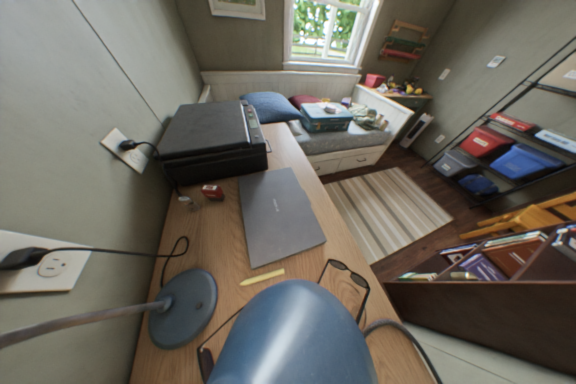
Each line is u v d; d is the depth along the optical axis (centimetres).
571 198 84.9
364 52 152.3
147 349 23.8
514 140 119.6
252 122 53.8
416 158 204.2
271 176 52.0
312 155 128.8
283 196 46.7
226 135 44.6
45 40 20.3
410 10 132.6
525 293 36.2
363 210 134.1
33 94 18.2
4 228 14.0
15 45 17.1
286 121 101.6
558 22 91.8
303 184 54.4
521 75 112.2
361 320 29.4
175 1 86.1
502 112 123.3
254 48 121.6
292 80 148.3
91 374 17.8
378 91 160.1
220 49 114.4
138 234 31.4
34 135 17.7
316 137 117.7
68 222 19.6
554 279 40.0
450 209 144.4
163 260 33.6
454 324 55.5
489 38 123.0
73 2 25.3
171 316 25.8
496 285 41.7
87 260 20.9
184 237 37.4
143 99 42.1
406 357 25.8
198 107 57.6
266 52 126.8
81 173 22.6
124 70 35.8
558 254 45.9
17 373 12.7
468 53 138.3
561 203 88.7
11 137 15.7
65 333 16.6
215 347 25.0
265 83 142.6
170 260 33.8
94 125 26.2
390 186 158.7
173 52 70.8
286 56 133.6
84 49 26.3
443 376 44.3
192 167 43.3
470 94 144.8
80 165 22.7
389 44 146.8
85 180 23.0
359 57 155.3
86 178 23.2
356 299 31.9
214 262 34.6
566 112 97.5
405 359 25.7
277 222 40.5
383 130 138.1
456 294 53.2
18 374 12.7
